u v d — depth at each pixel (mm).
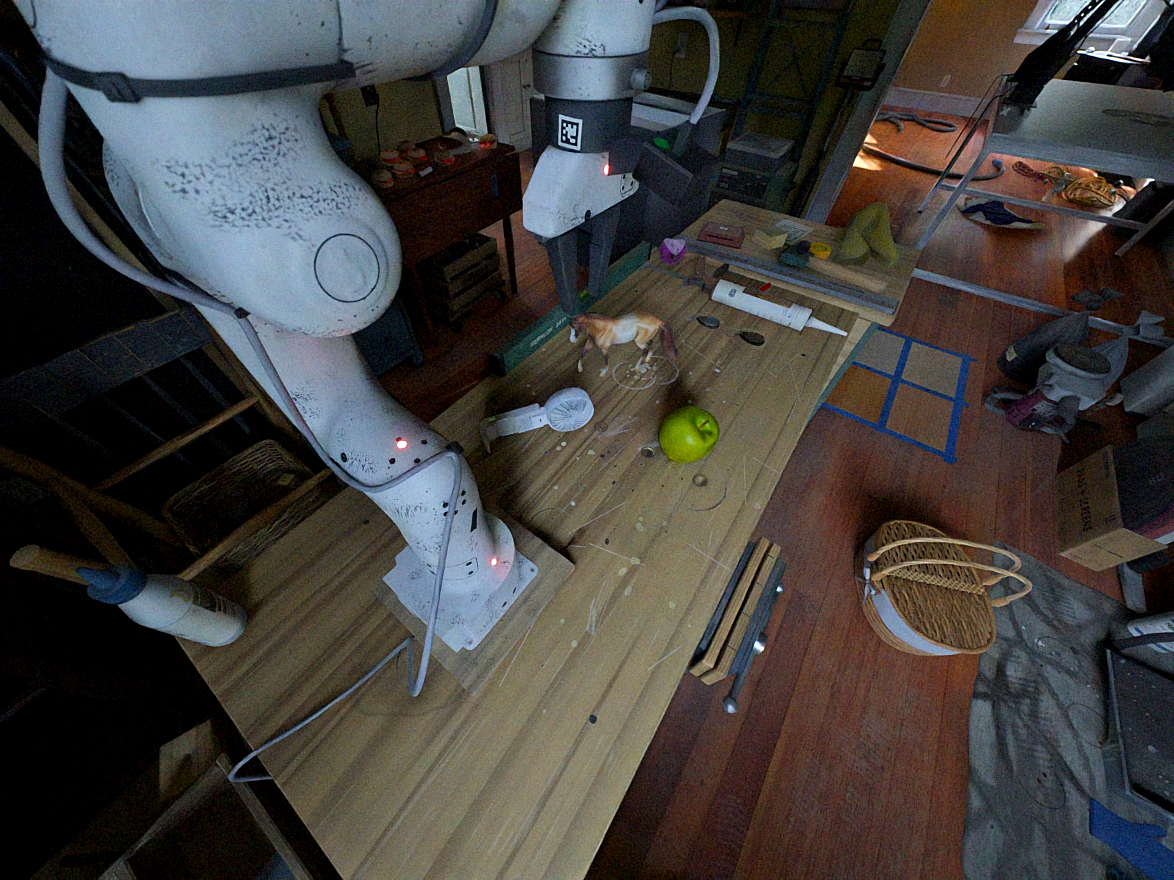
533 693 468
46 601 988
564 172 281
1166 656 1224
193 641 499
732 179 2394
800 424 734
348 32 137
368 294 181
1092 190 3478
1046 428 1770
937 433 1777
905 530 1287
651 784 1028
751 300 911
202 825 506
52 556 467
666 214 1977
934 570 1197
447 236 1788
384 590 522
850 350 1048
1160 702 1107
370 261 175
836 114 2270
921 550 1231
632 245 2009
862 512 1526
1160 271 2689
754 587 548
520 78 3689
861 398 1909
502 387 787
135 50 107
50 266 751
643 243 1057
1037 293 2504
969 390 1951
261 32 120
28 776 653
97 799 637
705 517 613
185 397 1020
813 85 2251
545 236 303
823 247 1108
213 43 113
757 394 782
